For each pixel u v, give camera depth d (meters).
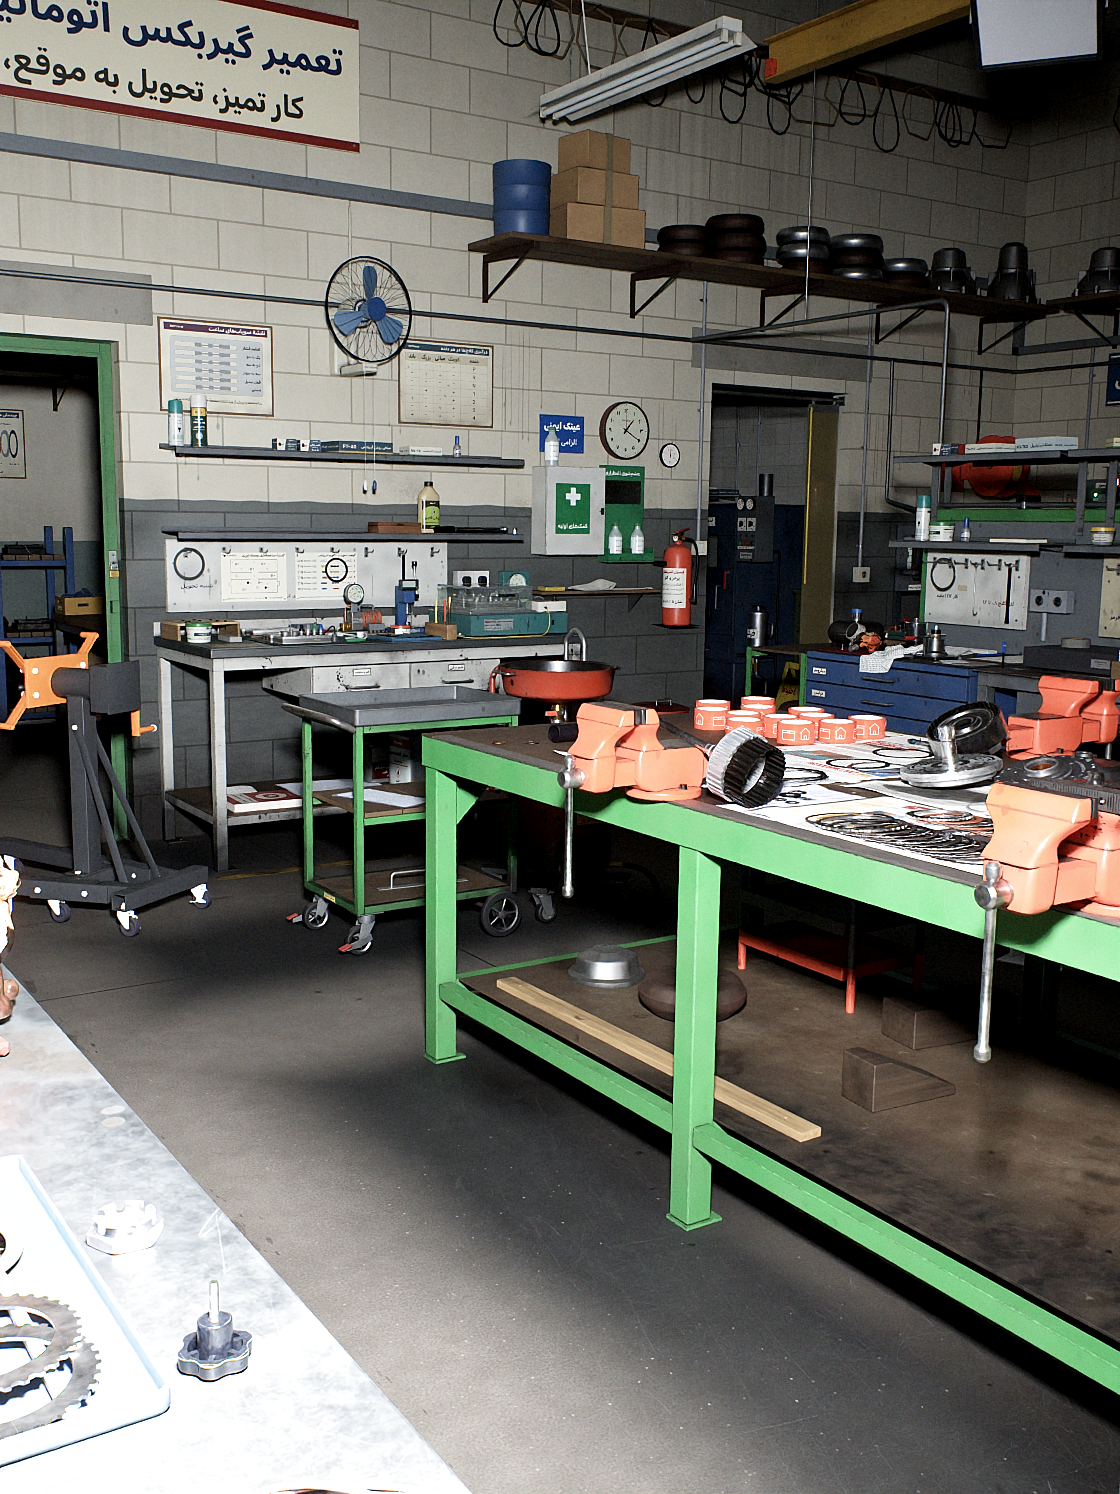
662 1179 3.086
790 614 10.062
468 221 6.656
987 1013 1.935
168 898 5.306
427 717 4.603
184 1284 0.958
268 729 6.463
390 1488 0.753
